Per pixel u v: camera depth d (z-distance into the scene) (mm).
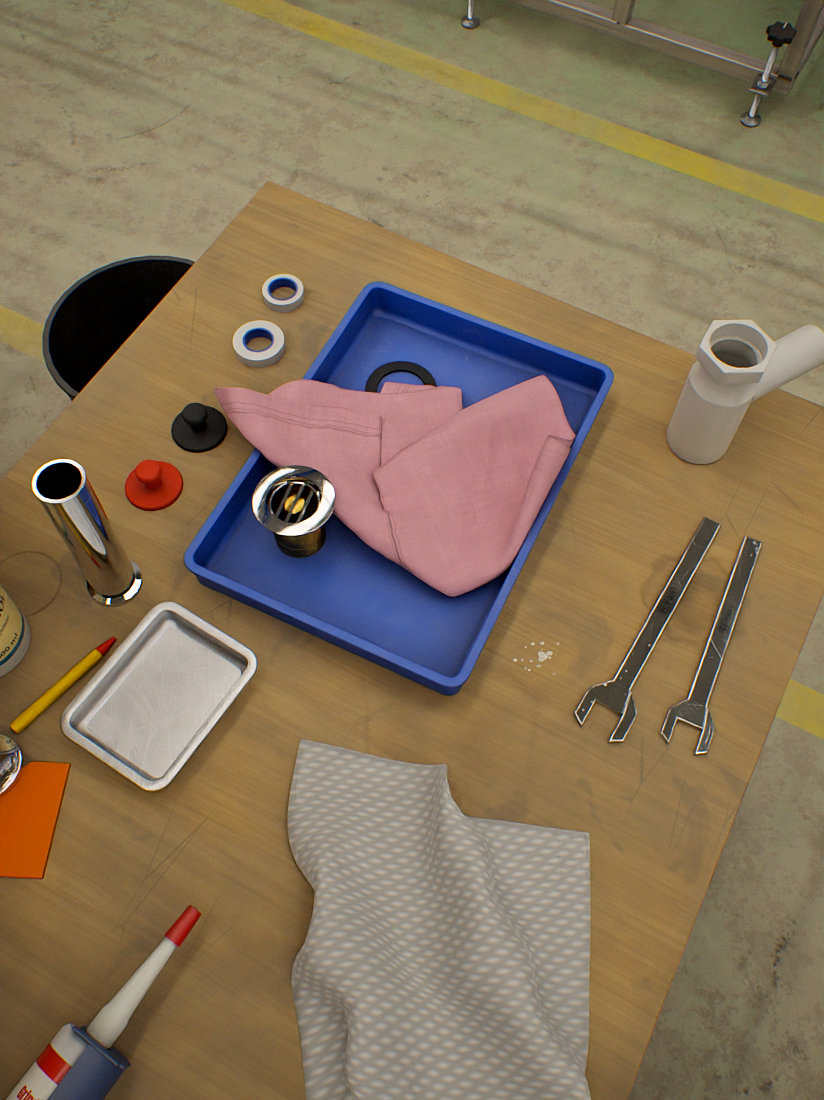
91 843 806
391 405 1000
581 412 1008
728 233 2373
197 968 763
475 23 2718
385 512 913
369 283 1040
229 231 1127
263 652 885
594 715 860
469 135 2526
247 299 1080
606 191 2436
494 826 811
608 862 802
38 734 848
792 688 1832
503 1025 709
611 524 951
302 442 948
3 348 2189
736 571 923
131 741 842
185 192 2421
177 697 861
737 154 2499
